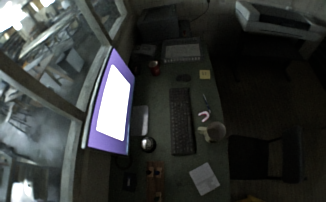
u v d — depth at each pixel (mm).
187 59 942
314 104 1269
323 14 781
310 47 1344
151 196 600
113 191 638
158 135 755
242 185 1111
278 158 1134
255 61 1785
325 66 1191
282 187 974
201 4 1184
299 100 1360
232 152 901
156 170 607
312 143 1066
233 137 950
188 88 850
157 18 1067
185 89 841
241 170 826
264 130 1317
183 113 773
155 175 650
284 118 1315
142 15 1107
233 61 1660
